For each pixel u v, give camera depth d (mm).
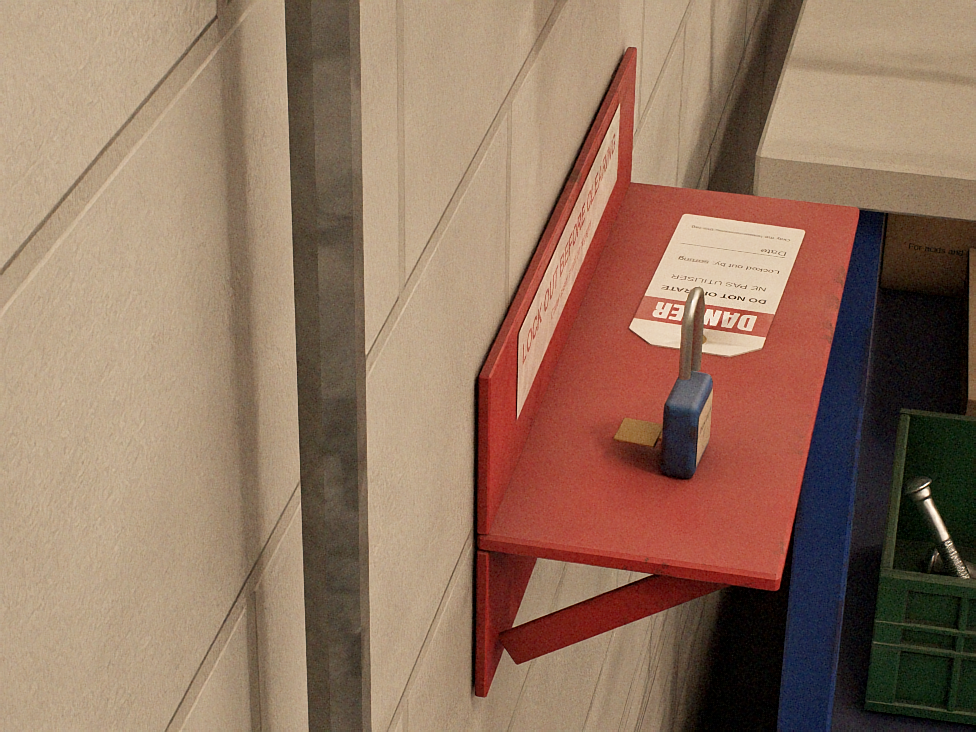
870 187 1785
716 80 1999
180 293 699
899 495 2361
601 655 1731
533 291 1226
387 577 1014
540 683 1465
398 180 945
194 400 725
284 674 868
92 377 636
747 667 2726
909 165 1775
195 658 759
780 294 1397
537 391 1275
